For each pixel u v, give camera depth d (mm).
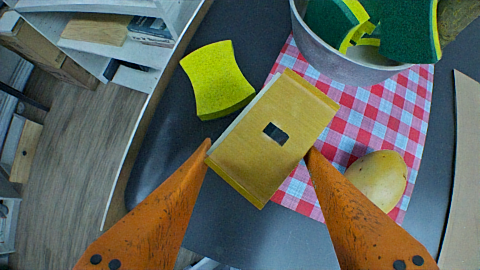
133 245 63
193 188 123
